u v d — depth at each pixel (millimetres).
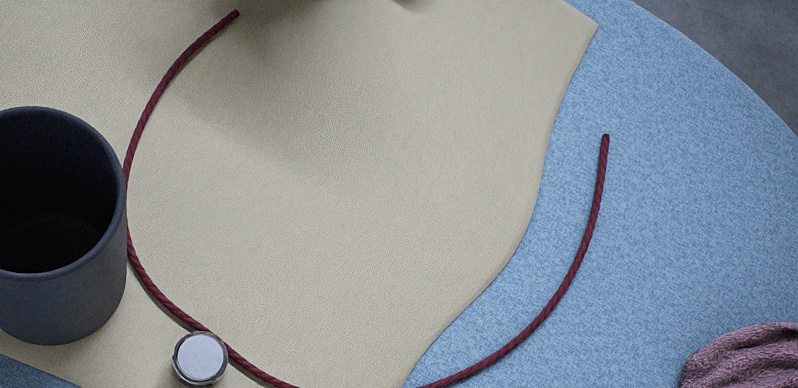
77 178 520
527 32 633
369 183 599
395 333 581
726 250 617
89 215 561
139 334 565
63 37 597
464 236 599
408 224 597
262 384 567
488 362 581
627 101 631
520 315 593
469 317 589
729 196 625
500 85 622
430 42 624
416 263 592
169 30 606
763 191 629
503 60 627
